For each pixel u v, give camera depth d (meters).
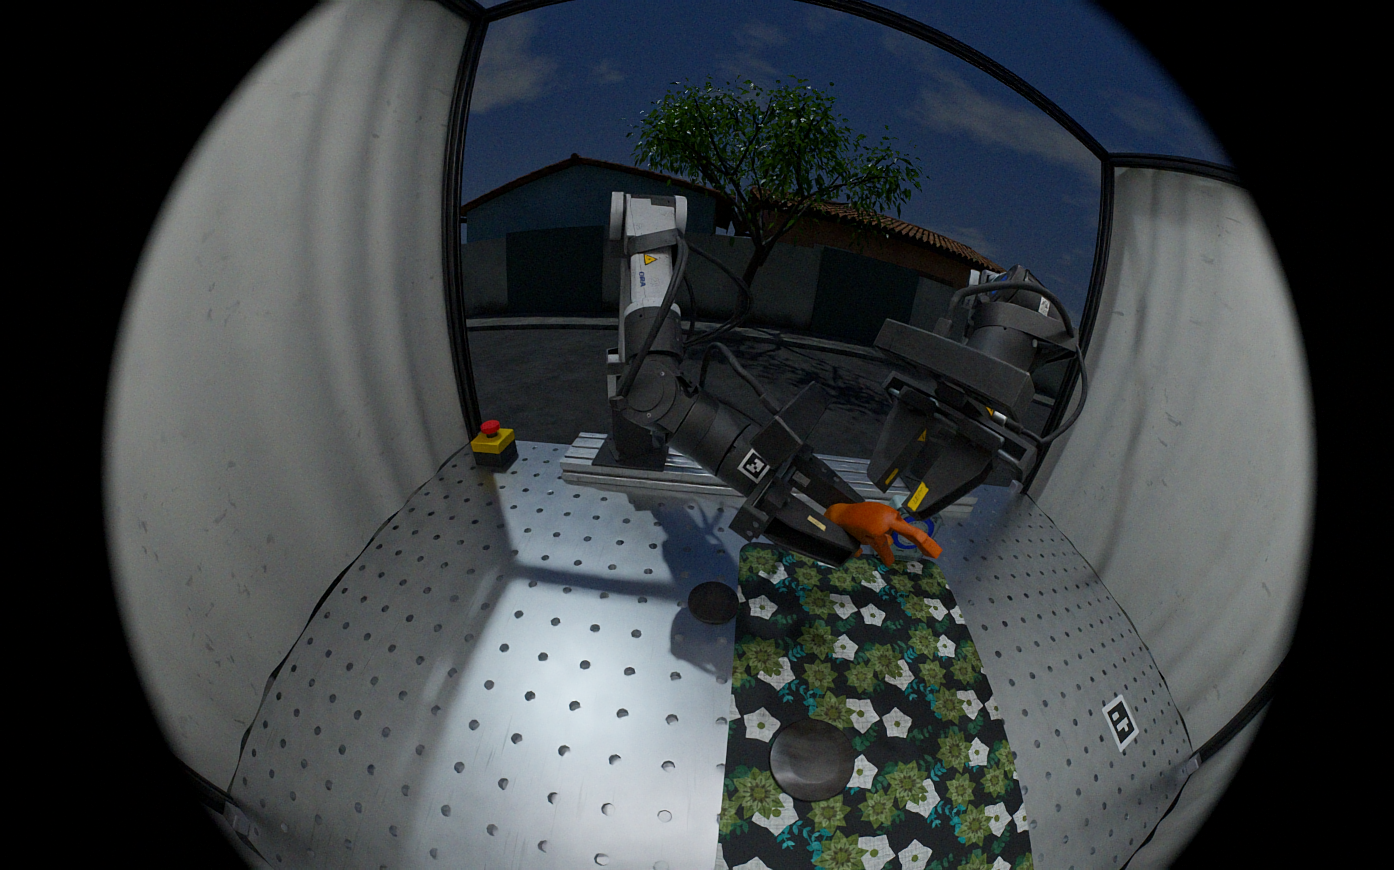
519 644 0.344
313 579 0.289
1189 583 0.217
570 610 0.397
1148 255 0.268
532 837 0.174
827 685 0.340
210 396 0.110
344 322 0.312
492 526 0.498
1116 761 0.150
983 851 0.142
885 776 0.244
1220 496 0.167
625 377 0.293
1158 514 0.328
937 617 0.421
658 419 0.299
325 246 0.232
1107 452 0.483
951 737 0.269
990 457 0.205
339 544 0.345
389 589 0.354
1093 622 0.373
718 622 0.404
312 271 0.227
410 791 0.171
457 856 0.131
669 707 0.311
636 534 0.527
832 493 0.316
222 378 0.126
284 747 0.112
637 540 0.517
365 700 0.221
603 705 0.303
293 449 0.257
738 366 0.262
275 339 0.197
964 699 0.308
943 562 0.521
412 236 0.397
